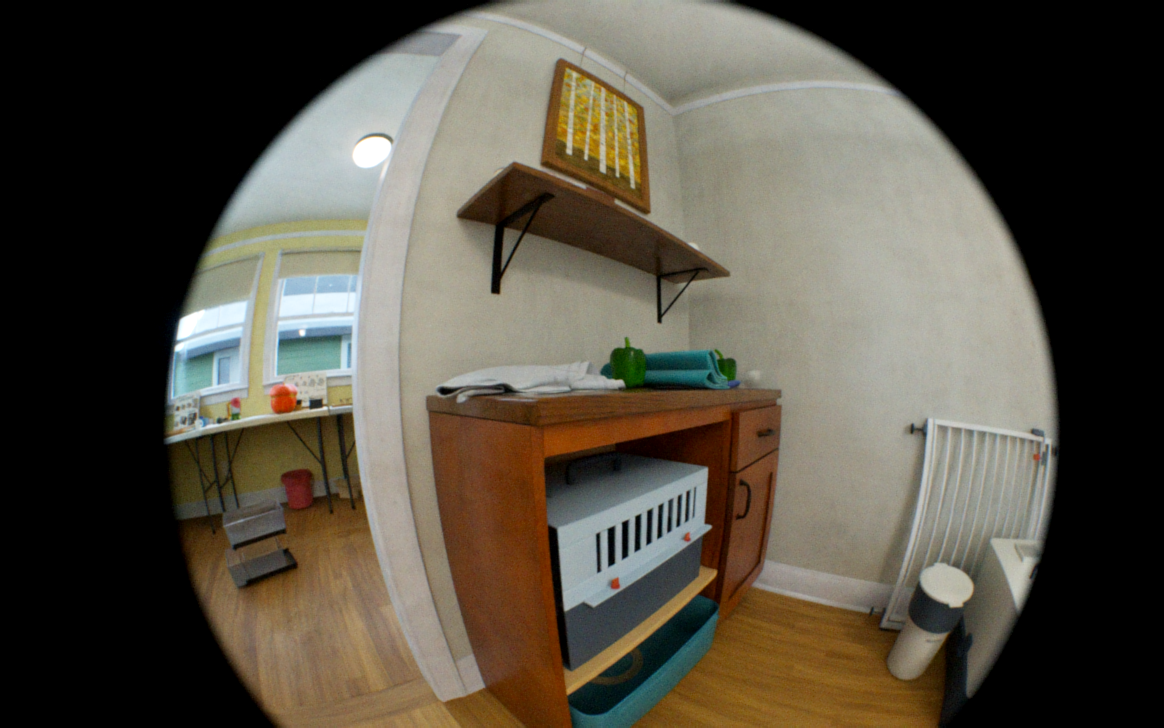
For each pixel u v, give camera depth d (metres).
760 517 1.071
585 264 0.926
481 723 0.604
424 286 0.601
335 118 0.647
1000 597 0.284
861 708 0.500
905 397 0.837
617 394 0.467
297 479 1.745
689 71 0.901
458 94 0.488
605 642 0.576
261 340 1.555
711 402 0.681
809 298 1.026
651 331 1.188
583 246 0.886
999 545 0.428
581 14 0.473
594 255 0.948
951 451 0.718
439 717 0.586
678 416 0.622
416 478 0.639
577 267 0.906
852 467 0.997
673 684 0.674
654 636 0.894
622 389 0.628
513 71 0.566
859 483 0.981
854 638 0.813
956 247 0.549
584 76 0.750
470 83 0.494
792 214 0.989
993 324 0.509
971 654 0.303
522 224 0.709
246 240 1.083
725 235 1.195
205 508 1.067
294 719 0.286
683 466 0.809
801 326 1.067
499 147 0.641
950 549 0.704
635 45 0.727
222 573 0.670
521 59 0.560
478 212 0.612
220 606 0.457
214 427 0.984
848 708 0.524
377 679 0.648
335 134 0.798
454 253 0.636
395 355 0.562
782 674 0.754
